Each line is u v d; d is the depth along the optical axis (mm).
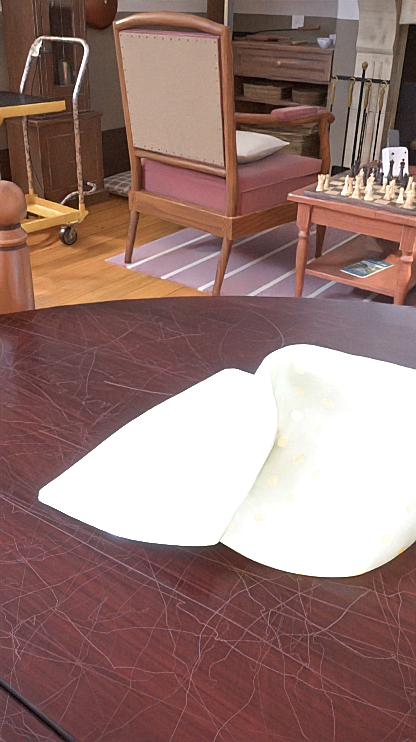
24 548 338
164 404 457
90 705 263
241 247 3035
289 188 2603
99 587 318
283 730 256
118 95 3870
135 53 2350
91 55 3607
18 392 471
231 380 484
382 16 3356
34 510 364
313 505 349
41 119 3158
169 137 2441
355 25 3579
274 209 2552
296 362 356
